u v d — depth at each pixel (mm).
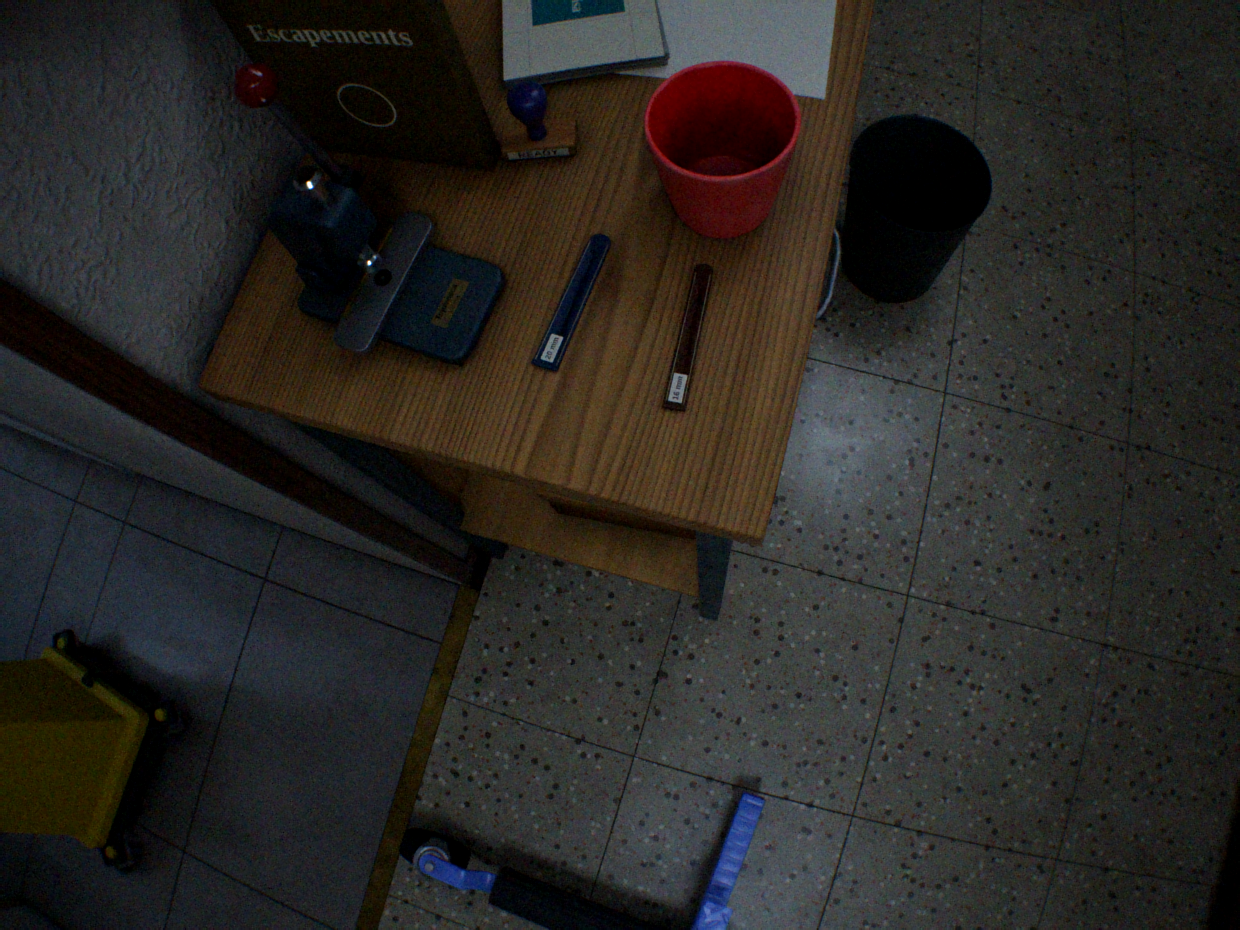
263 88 413
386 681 1422
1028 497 1353
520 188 613
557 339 566
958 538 1352
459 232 609
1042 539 1327
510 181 616
